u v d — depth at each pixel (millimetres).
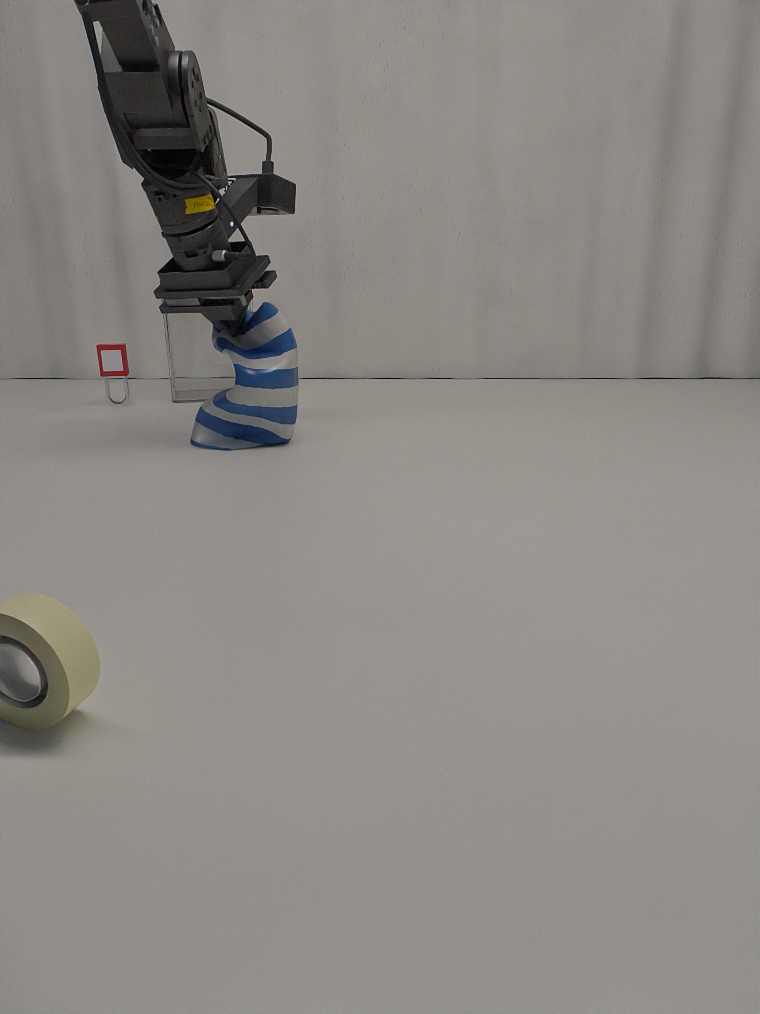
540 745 277
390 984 185
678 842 230
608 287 1161
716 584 418
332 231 1151
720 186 1100
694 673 326
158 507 561
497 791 253
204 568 445
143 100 558
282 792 253
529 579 426
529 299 1170
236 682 322
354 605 395
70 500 580
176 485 619
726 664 333
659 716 295
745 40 1036
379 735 284
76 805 248
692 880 216
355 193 1128
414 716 296
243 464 685
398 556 462
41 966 191
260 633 365
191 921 203
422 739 282
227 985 185
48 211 1156
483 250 1147
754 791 252
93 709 302
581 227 1129
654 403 978
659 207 1114
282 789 255
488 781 258
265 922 203
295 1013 178
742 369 1190
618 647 349
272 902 209
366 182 1123
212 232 653
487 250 1149
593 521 523
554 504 562
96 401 1025
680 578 426
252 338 735
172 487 613
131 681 323
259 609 391
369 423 864
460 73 1065
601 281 1159
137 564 452
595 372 1210
